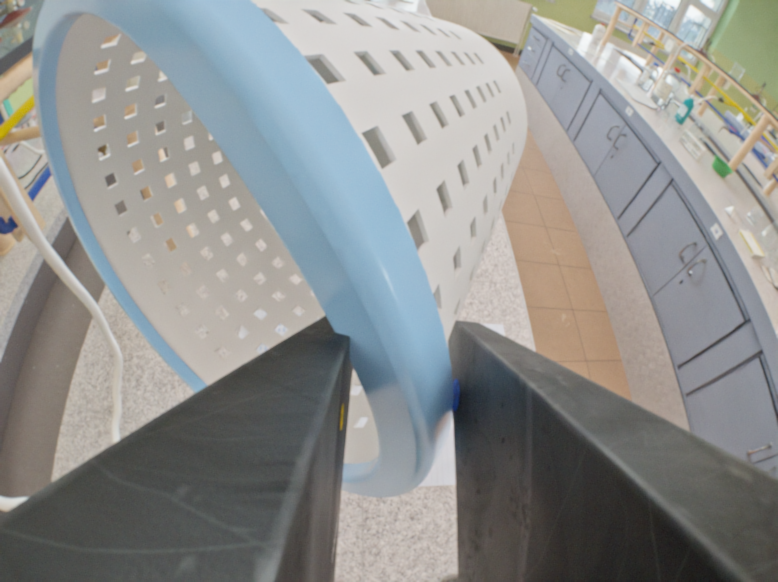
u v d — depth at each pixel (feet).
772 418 2.460
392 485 0.394
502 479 0.170
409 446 0.288
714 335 3.584
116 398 1.261
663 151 4.421
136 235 2.012
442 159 0.362
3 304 1.529
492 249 2.373
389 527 1.394
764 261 3.275
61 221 2.054
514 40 12.617
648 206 4.966
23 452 1.357
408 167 0.302
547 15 11.698
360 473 0.465
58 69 0.314
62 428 1.291
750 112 13.211
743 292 3.083
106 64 0.908
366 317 0.202
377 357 0.223
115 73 0.438
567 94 7.208
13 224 1.215
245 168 0.176
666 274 4.582
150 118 0.621
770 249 3.543
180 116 0.691
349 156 0.175
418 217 0.315
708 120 6.659
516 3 11.148
